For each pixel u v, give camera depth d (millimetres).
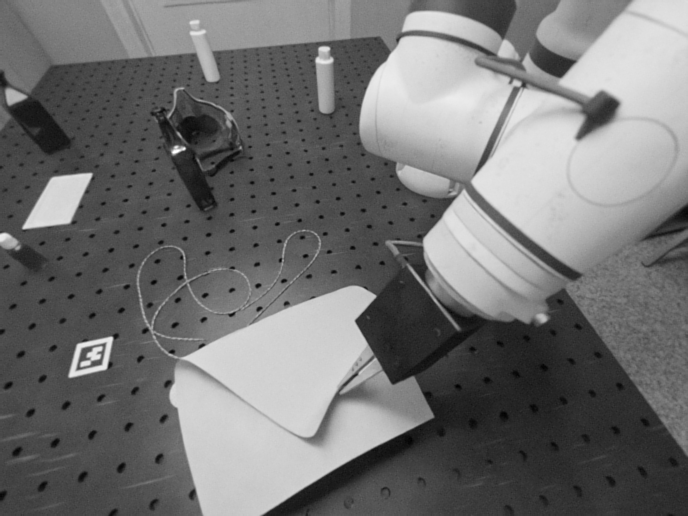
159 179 772
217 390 389
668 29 139
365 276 600
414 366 253
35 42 1512
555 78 463
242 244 648
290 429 335
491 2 256
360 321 296
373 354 311
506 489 405
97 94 1027
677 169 148
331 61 833
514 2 267
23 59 1416
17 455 437
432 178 694
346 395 367
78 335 532
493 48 280
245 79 1085
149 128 906
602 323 1469
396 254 299
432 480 411
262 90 1037
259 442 339
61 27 1539
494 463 421
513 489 405
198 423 362
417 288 252
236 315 553
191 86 1056
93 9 1513
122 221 689
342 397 365
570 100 159
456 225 213
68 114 954
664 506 394
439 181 694
